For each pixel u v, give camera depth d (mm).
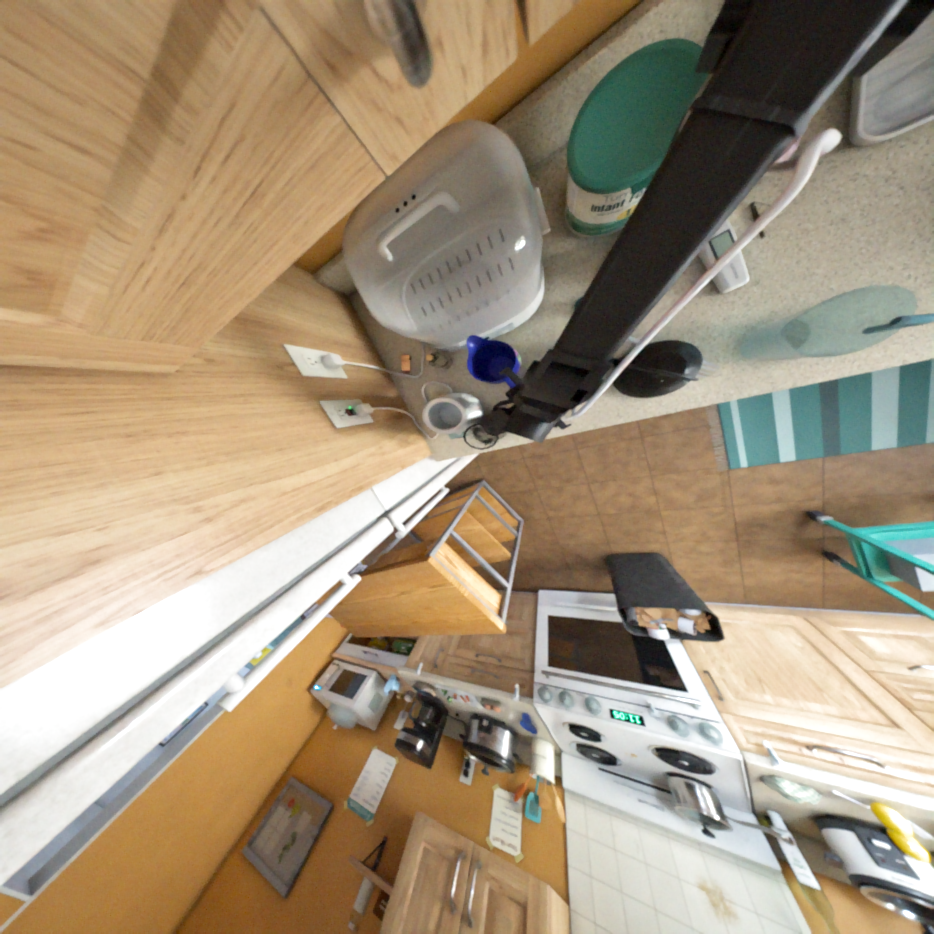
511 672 1488
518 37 276
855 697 1019
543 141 382
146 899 1177
